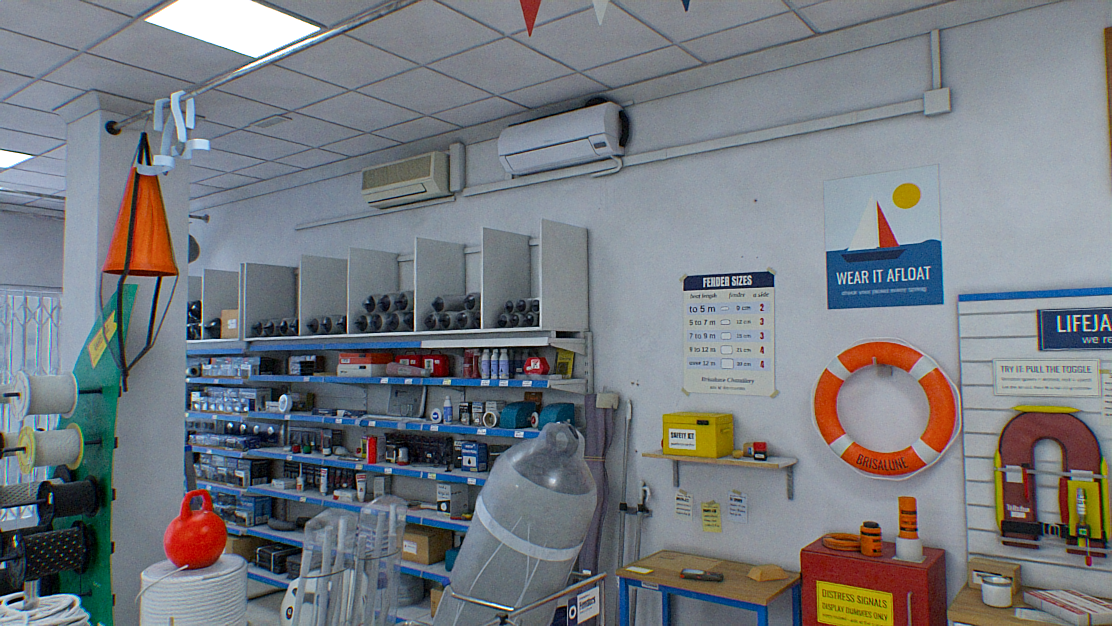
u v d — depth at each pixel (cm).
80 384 414.4
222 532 260.7
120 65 386.6
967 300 319.7
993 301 314.4
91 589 395.7
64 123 480.8
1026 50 313.4
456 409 497.8
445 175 507.3
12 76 400.0
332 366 579.8
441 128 498.8
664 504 407.1
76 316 435.9
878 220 346.0
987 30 322.4
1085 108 300.3
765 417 374.9
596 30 350.2
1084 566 292.2
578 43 364.7
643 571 362.7
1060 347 299.2
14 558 370.6
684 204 407.0
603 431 415.1
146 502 438.3
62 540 381.4
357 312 512.5
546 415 417.3
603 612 287.2
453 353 488.1
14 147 534.0
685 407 401.8
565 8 327.8
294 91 426.8
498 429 427.2
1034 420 301.1
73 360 436.0
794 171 371.0
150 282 445.4
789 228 371.4
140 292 440.6
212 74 400.1
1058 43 306.7
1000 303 312.8
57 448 373.3
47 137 510.8
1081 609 264.4
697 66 394.4
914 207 336.9
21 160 567.0
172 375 453.3
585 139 423.9
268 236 648.8
